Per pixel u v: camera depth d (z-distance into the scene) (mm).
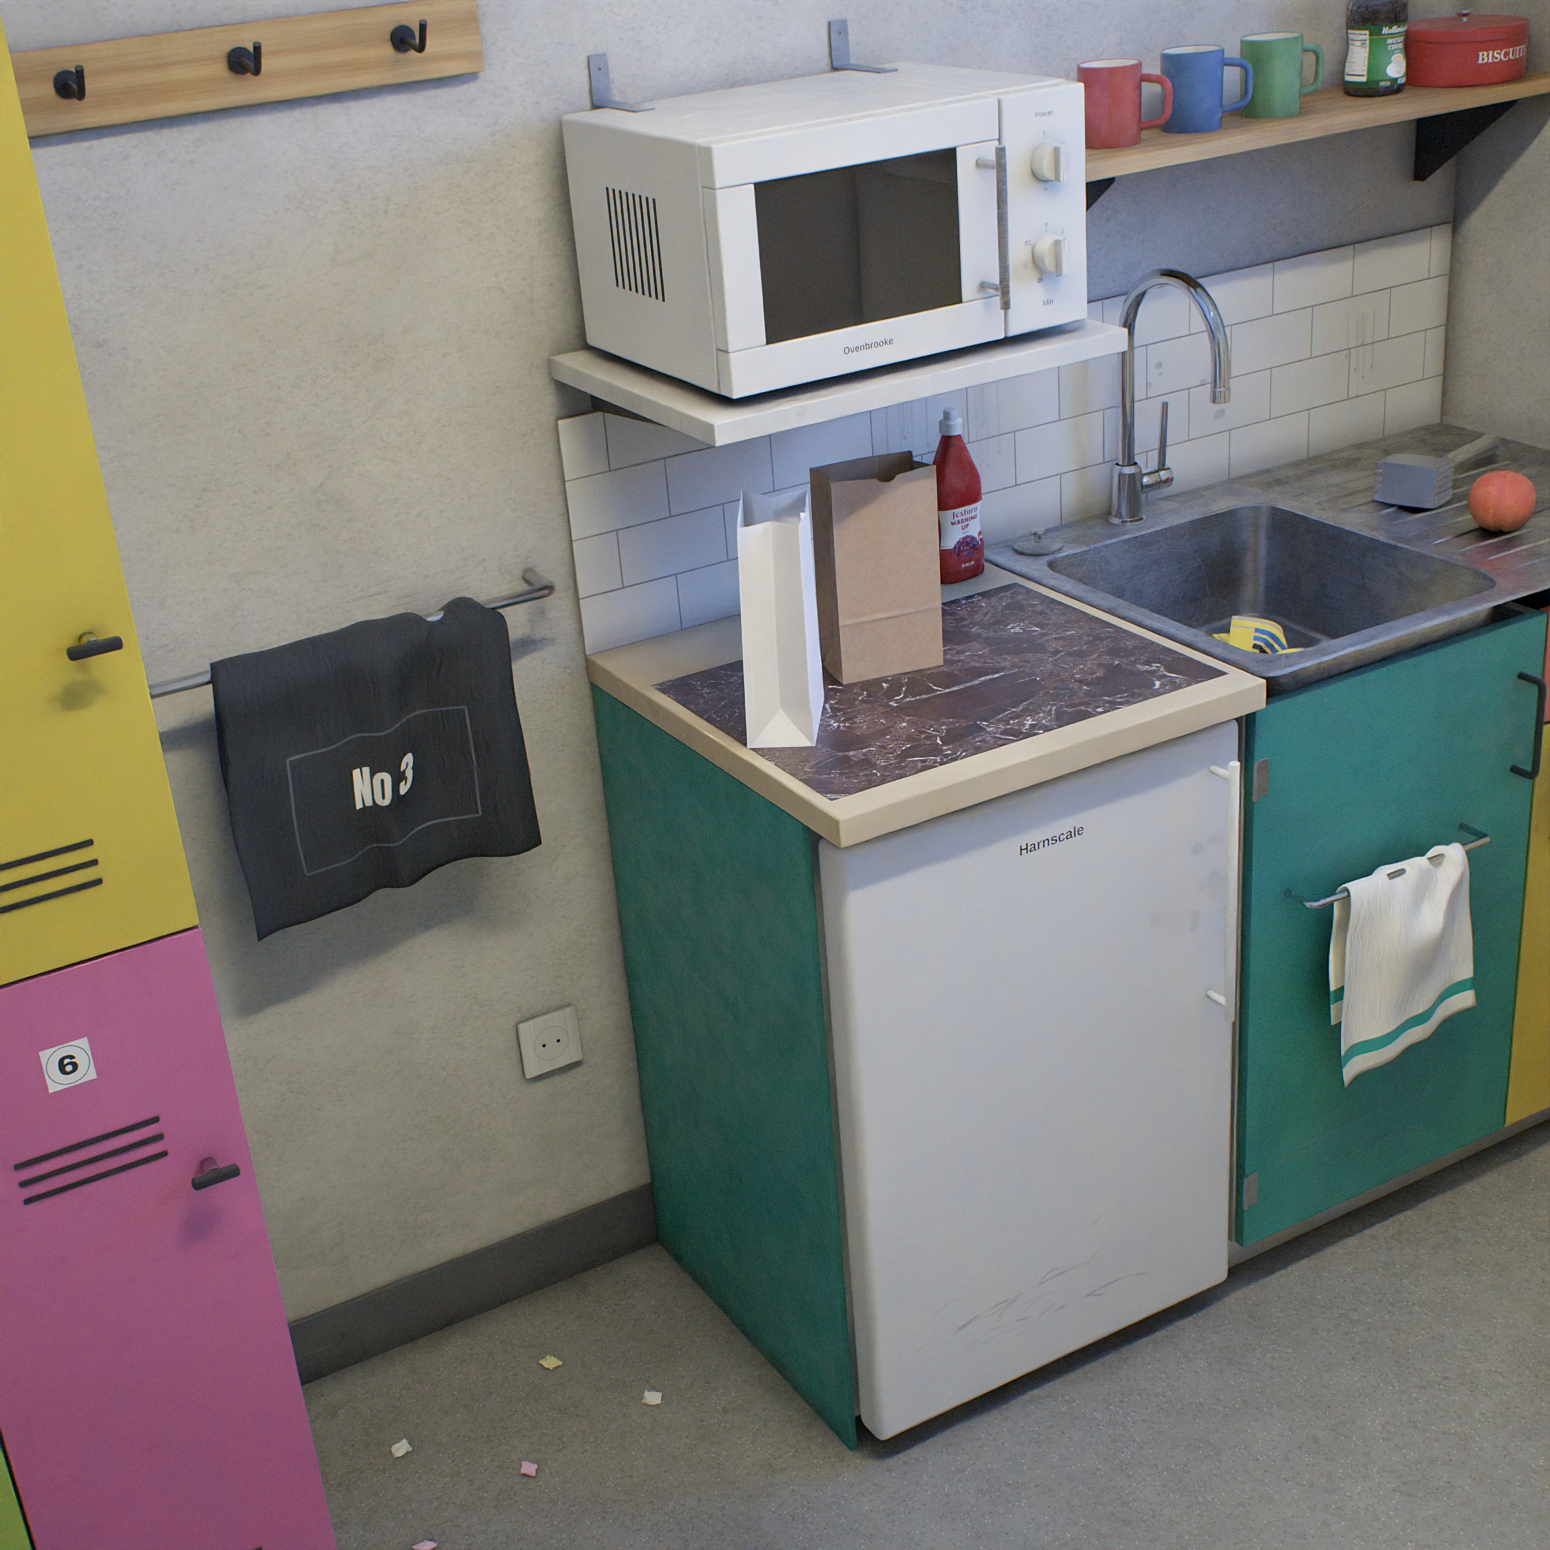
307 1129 2748
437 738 2552
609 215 2370
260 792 2454
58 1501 2195
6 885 1940
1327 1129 2827
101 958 2013
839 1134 2499
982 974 2434
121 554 2374
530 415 2557
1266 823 2567
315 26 2262
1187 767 2480
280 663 2415
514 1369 2869
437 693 2525
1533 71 2952
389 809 2527
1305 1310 2846
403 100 2353
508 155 2433
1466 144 3006
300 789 2467
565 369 2507
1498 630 2652
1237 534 3031
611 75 2460
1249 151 2947
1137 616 2657
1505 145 3054
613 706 2670
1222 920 2599
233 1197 2172
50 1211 2077
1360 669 2573
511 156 2435
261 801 2458
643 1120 3013
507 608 2631
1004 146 2242
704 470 2691
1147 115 2843
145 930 2024
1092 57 2770
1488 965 2875
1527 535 2828
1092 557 2918
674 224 2242
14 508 1830
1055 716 2409
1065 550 2903
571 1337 2919
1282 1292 2883
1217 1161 2751
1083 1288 2708
